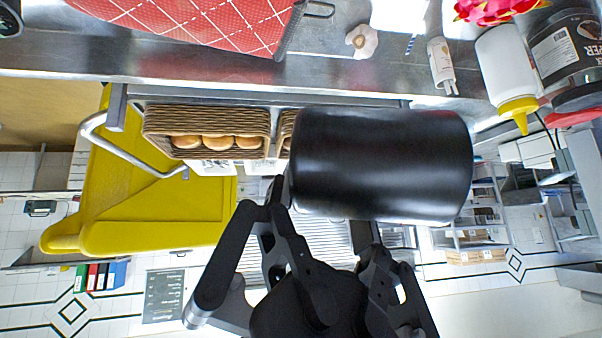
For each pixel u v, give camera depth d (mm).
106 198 1224
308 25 412
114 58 403
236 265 103
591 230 664
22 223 2807
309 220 3429
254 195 2672
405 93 505
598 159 637
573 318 3894
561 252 4075
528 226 4182
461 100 543
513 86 405
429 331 130
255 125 581
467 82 548
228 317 94
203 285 91
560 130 889
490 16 315
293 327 98
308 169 139
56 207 2912
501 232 4044
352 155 135
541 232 4200
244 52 411
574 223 713
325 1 370
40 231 2820
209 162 976
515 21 429
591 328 3910
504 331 3611
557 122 482
